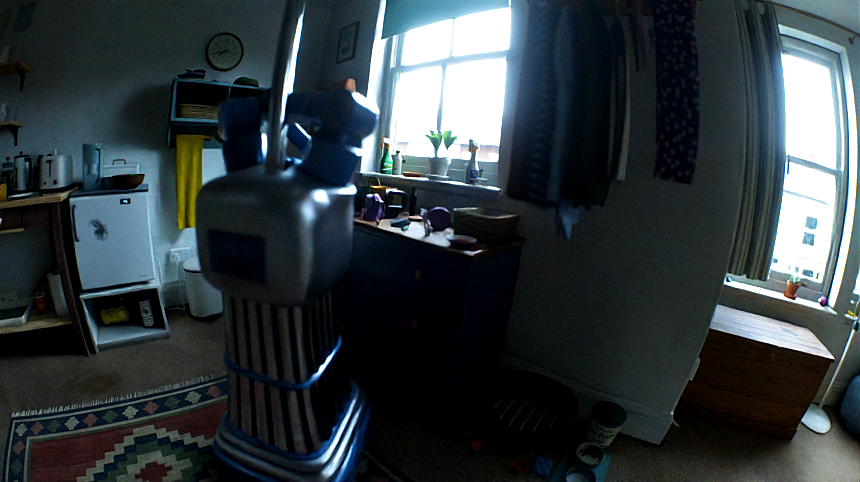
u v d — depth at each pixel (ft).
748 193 3.388
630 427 3.274
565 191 2.359
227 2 4.978
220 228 1.918
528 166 2.804
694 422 3.175
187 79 4.302
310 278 2.051
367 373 4.730
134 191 3.639
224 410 3.227
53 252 3.147
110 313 3.808
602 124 2.598
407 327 3.934
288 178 2.065
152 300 5.059
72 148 3.248
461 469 2.981
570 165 2.309
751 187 3.334
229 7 5.063
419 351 3.834
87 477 1.208
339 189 2.301
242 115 2.329
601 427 3.134
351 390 3.232
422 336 3.773
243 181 1.965
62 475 0.952
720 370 3.058
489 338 4.084
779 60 2.439
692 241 2.844
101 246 3.255
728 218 2.508
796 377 2.018
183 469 2.094
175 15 4.192
